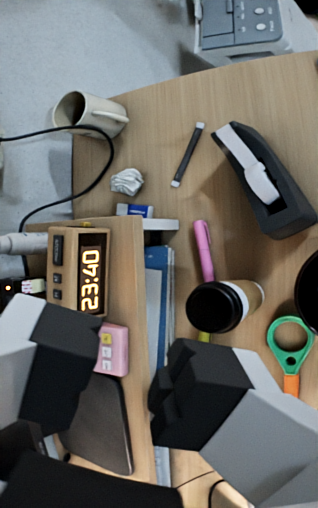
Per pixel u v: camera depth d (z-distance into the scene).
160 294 0.522
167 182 0.545
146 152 0.564
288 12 0.678
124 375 0.470
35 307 0.055
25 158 0.592
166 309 0.521
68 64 0.654
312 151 0.420
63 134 0.657
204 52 0.763
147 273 0.531
